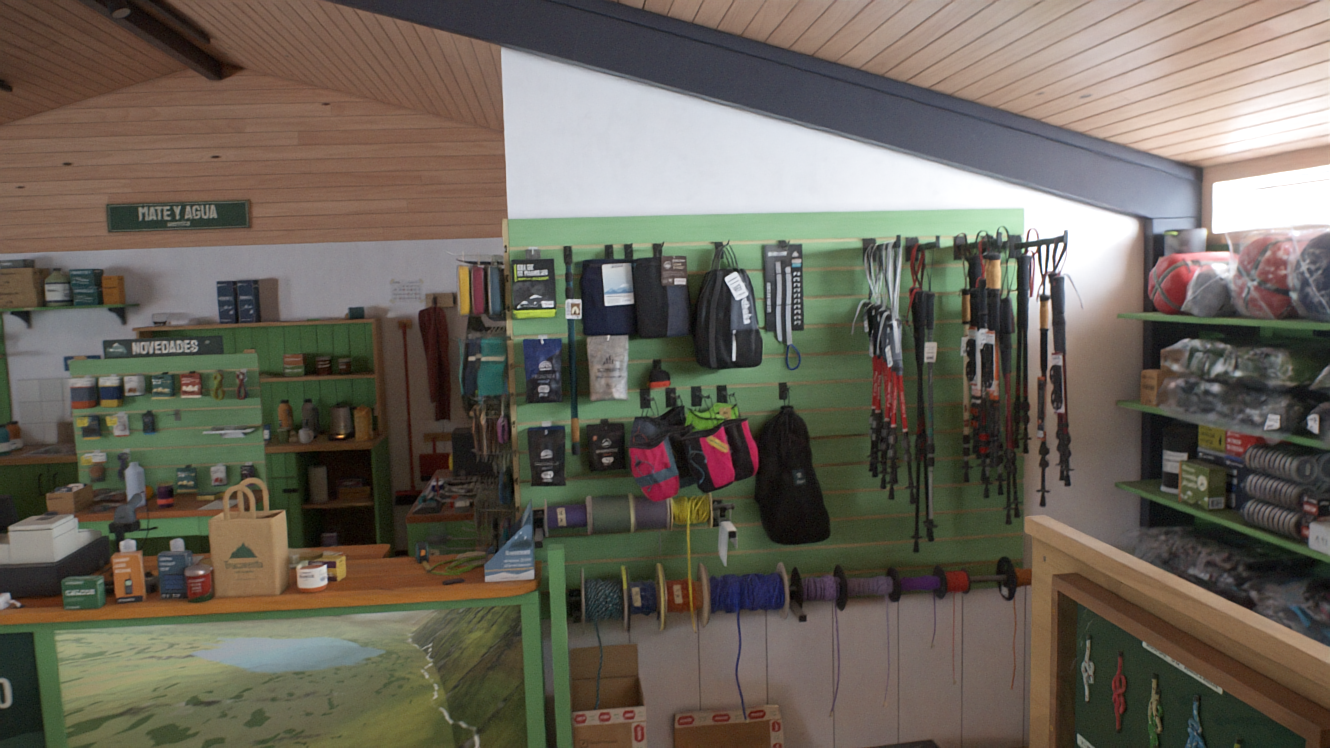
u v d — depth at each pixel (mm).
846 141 3468
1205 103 2871
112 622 3051
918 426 3473
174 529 4827
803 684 3637
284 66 6151
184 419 5194
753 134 3429
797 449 3443
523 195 3359
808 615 3614
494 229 6876
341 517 6924
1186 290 3178
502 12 3238
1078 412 3662
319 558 3142
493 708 3228
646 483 3190
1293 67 2439
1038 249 3344
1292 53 2357
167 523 4820
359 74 5824
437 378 6816
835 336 3508
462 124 6785
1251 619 1008
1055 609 1348
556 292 3382
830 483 3556
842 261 3486
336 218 6747
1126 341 3658
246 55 6052
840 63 3375
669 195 3416
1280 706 914
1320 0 2050
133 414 5162
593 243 3381
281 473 6298
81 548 3345
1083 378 3652
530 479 3444
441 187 6808
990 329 3299
